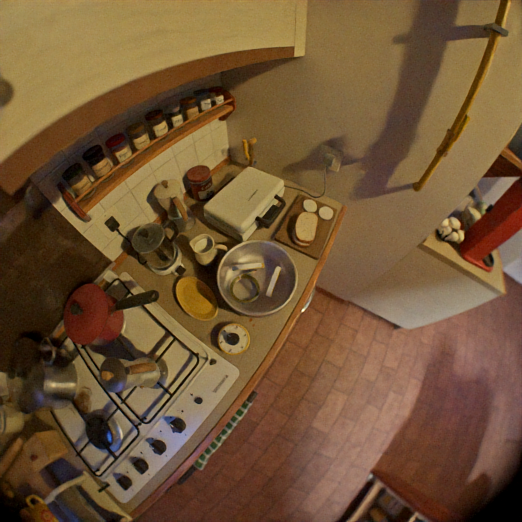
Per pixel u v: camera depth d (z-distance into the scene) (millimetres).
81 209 351
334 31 328
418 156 422
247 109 673
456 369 778
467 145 298
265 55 297
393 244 690
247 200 629
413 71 286
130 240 620
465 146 303
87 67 107
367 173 574
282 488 527
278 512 399
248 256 595
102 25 93
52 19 58
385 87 361
